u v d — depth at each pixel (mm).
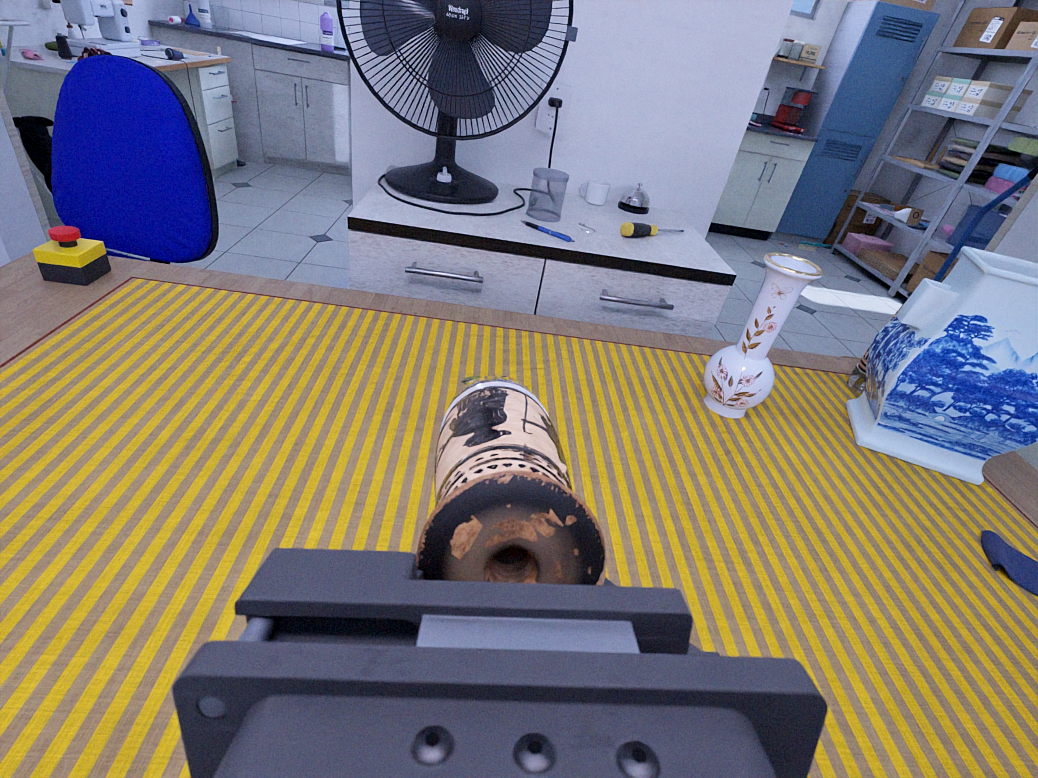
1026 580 638
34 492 528
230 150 3929
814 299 3686
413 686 83
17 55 2555
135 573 475
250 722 80
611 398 829
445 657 87
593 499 641
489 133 1125
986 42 3550
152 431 621
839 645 526
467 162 1382
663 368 933
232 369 741
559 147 1361
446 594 102
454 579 124
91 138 1382
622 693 84
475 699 84
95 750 366
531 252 1058
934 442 789
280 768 73
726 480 708
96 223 1471
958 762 450
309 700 83
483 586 104
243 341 802
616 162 1382
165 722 386
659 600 102
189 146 1389
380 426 690
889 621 560
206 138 3618
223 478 580
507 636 96
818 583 587
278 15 4167
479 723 80
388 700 84
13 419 603
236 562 499
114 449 590
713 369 812
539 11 1028
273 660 86
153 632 436
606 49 1239
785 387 945
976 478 781
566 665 87
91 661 411
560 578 125
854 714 471
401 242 1050
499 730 79
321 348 819
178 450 603
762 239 4762
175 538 510
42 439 585
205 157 1435
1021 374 695
